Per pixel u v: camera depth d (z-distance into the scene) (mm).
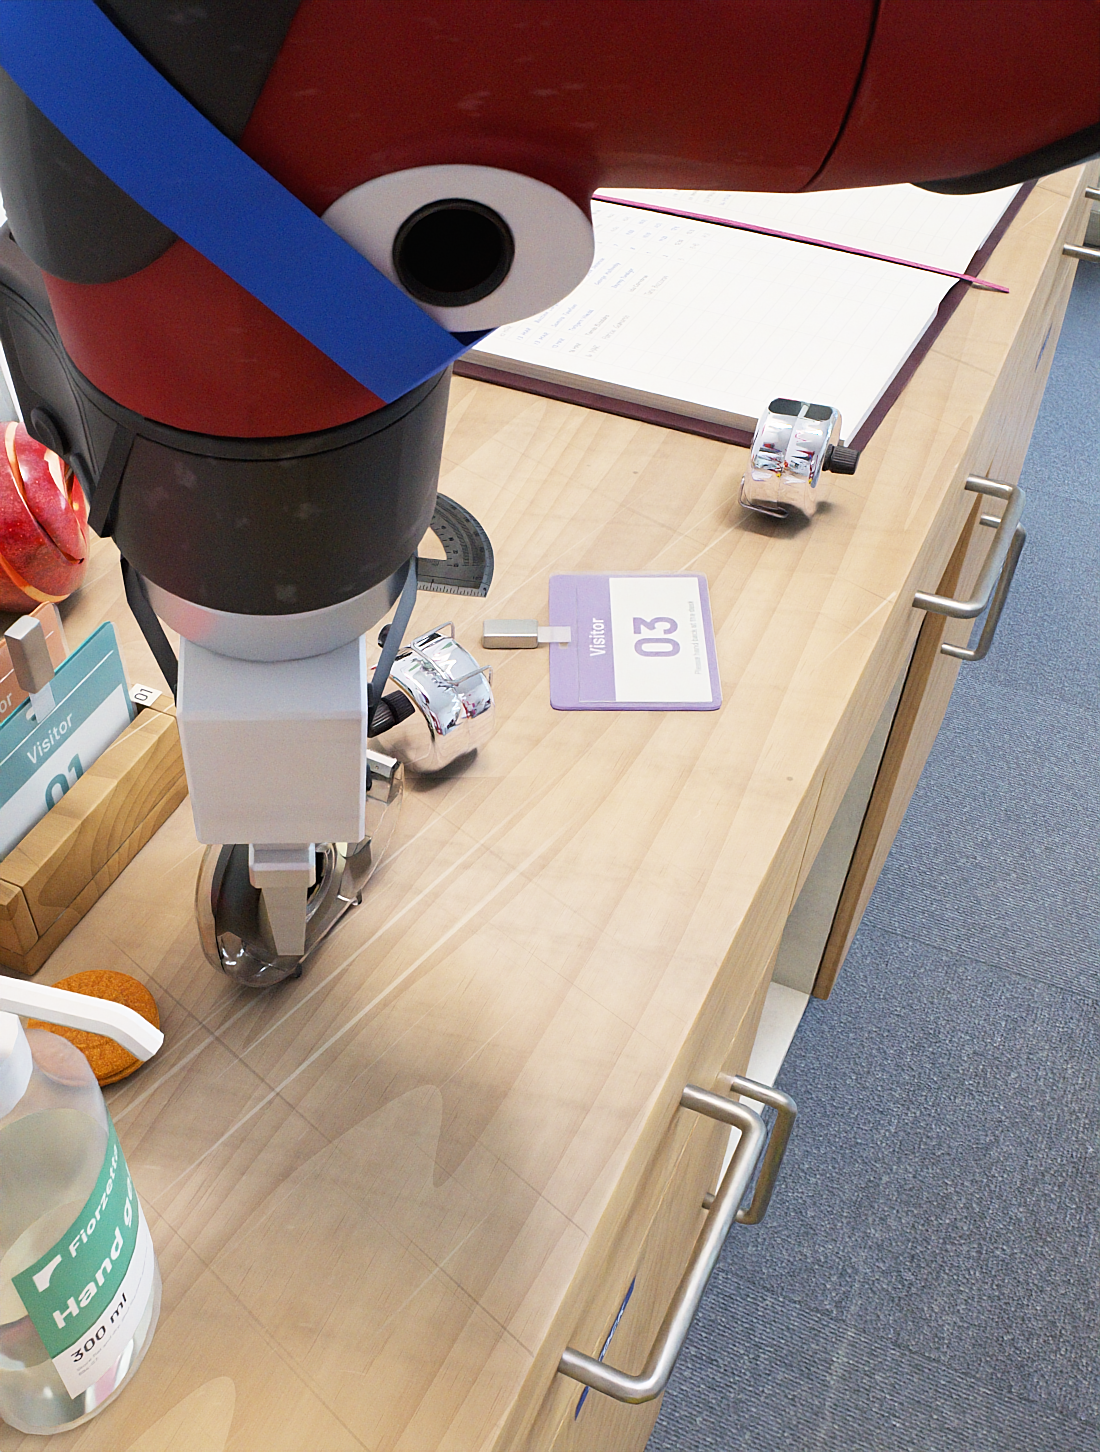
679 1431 1319
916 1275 1405
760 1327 1380
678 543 665
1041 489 2252
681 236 845
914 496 679
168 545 308
